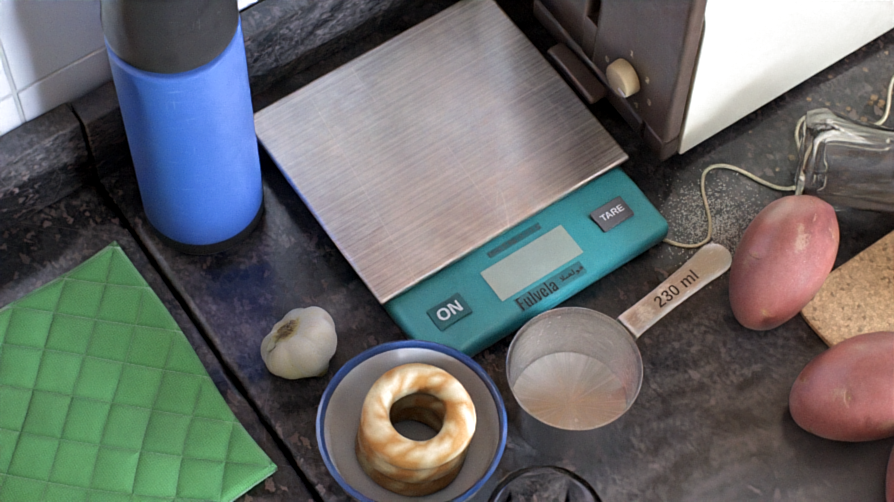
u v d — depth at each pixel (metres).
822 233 1.159
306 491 1.139
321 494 1.138
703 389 1.174
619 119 1.271
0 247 1.218
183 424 1.152
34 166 1.191
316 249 1.220
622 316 1.141
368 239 1.192
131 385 1.164
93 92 1.197
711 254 1.163
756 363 1.183
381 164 1.220
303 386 1.172
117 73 1.068
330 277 1.210
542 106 1.243
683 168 1.253
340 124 1.235
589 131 1.234
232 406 1.165
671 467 1.148
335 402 1.126
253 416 1.163
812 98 1.282
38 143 1.178
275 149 1.225
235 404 1.165
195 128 1.092
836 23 1.235
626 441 1.156
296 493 1.137
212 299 1.201
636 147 1.261
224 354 1.184
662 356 1.185
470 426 1.096
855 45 1.282
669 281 1.153
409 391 1.110
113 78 1.094
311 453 1.150
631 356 1.138
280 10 1.230
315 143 1.227
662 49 1.158
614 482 1.143
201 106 1.076
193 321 1.204
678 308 1.202
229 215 1.184
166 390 1.163
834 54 1.272
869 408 1.116
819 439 1.158
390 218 1.200
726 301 1.204
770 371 1.180
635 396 1.113
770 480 1.144
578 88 1.258
